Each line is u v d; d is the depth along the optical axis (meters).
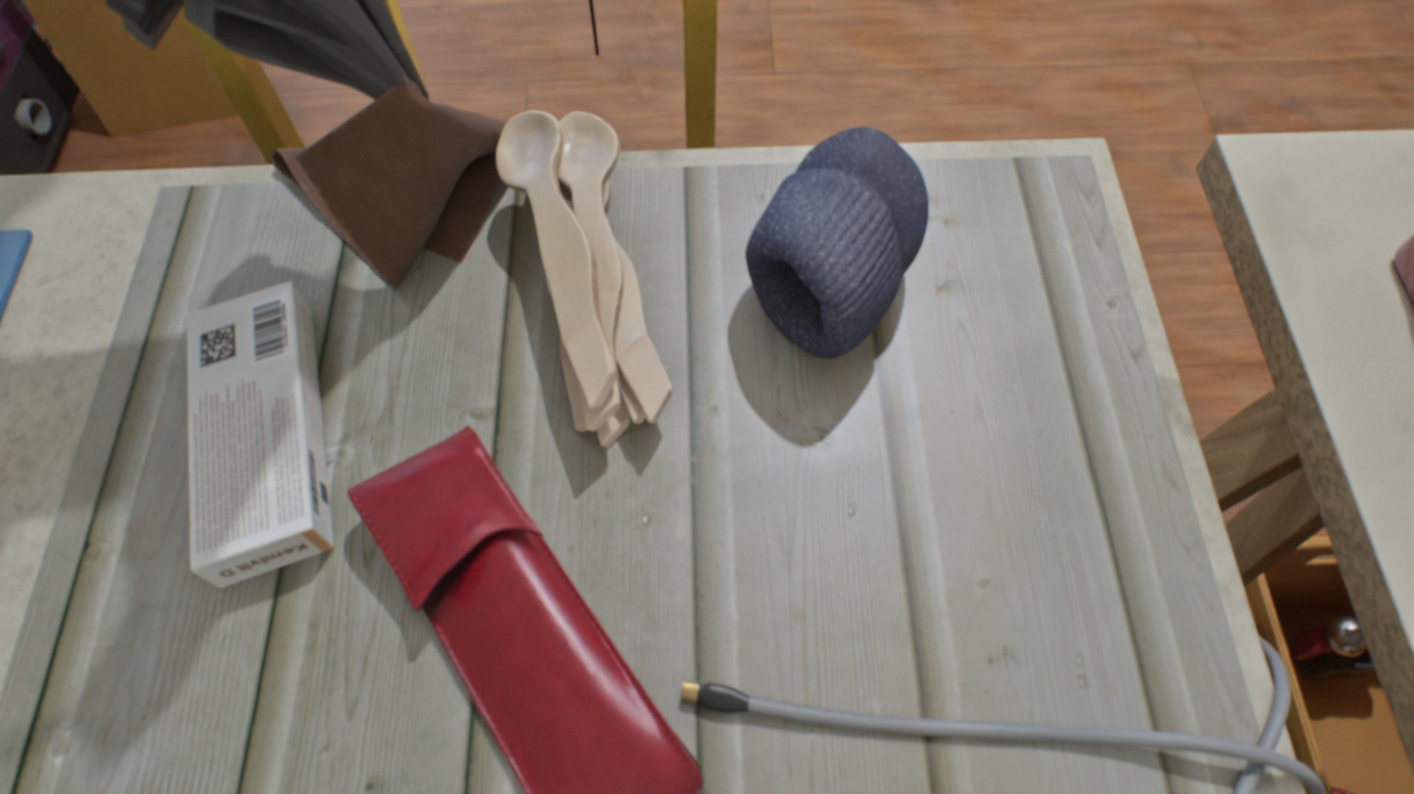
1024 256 0.383
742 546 0.325
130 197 0.404
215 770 0.292
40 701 0.302
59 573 0.322
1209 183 0.423
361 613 0.315
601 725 0.281
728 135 1.426
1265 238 0.389
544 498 0.334
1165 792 0.287
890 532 0.327
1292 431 0.369
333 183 0.330
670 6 1.564
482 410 0.351
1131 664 0.305
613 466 0.340
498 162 0.368
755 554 0.324
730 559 0.323
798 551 0.324
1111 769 0.290
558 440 0.345
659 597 0.317
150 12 0.272
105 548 0.326
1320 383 0.356
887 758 0.292
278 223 0.394
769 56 1.506
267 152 0.664
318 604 0.317
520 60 1.507
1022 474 0.337
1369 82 1.473
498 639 0.296
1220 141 0.414
